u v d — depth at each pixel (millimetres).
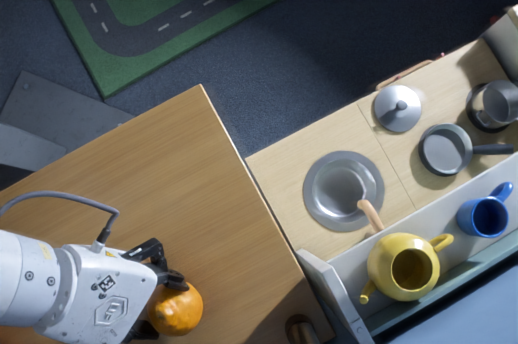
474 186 541
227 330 546
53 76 1389
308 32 1398
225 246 557
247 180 566
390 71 1383
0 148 1006
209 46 1395
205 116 575
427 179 825
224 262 555
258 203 562
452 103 840
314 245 813
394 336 489
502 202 497
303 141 834
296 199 822
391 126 828
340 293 481
